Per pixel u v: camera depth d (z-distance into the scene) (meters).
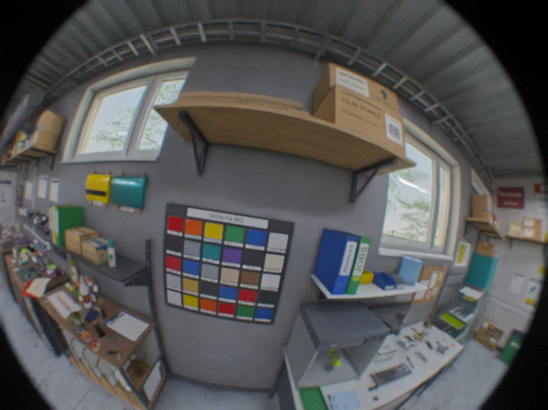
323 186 0.966
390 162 0.605
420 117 0.966
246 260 0.966
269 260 0.971
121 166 0.861
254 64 0.853
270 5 0.551
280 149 0.876
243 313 0.995
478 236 1.224
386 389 0.497
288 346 0.973
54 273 0.685
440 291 1.186
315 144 0.715
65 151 0.762
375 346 0.678
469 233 1.172
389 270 1.063
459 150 1.041
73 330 0.417
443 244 1.273
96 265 0.649
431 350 0.683
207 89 0.855
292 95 0.897
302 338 0.792
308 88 0.897
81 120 0.829
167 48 0.761
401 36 0.457
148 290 0.906
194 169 0.909
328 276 0.804
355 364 0.764
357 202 0.990
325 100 0.662
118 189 0.831
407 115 0.956
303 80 0.888
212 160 0.911
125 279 0.674
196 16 0.625
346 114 0.552
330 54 0.801
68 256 0.866
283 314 1.030
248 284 0.977
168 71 0.925
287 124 0.579
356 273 0.721
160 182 0.899
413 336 0.964
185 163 0.901
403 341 0.889
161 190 0.905
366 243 0.711
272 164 0.936
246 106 0.500
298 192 0.960
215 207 0.938
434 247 1.258
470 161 1.078
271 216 0.963
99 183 0.807
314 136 0.635
